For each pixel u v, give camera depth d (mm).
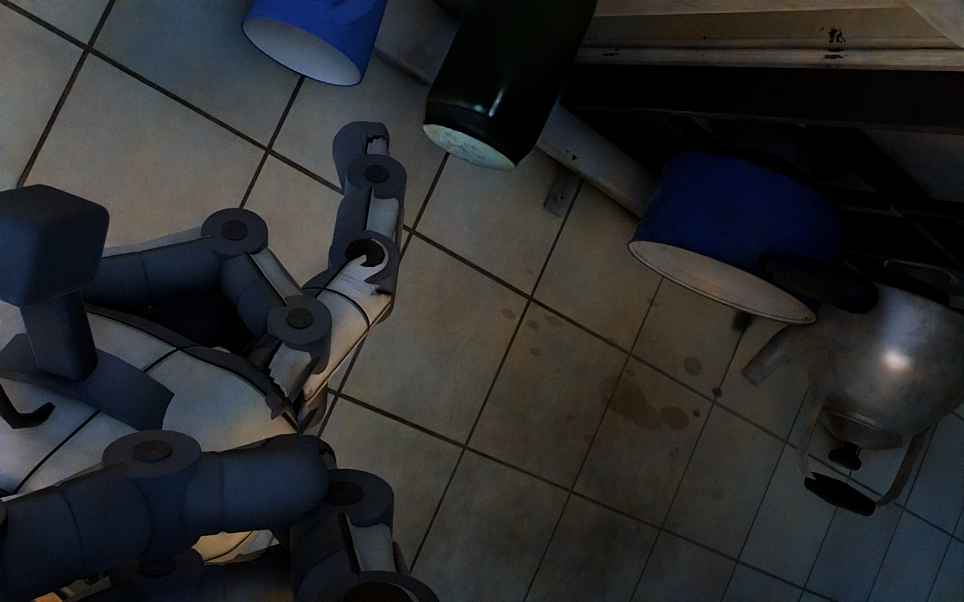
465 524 1032
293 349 276
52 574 170
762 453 1284
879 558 1477
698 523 1237
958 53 680
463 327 990
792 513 1340
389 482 971
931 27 702
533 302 1034
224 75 815
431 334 970
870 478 1429
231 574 196
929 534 1544
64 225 210
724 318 1201
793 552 1356
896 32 720
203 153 816
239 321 306
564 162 1000
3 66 725
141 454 185
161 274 285
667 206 898
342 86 797
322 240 889
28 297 207
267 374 269
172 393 253
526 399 1050
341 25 729
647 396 1150
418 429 980
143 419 245
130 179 788
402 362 957
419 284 953
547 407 1068
